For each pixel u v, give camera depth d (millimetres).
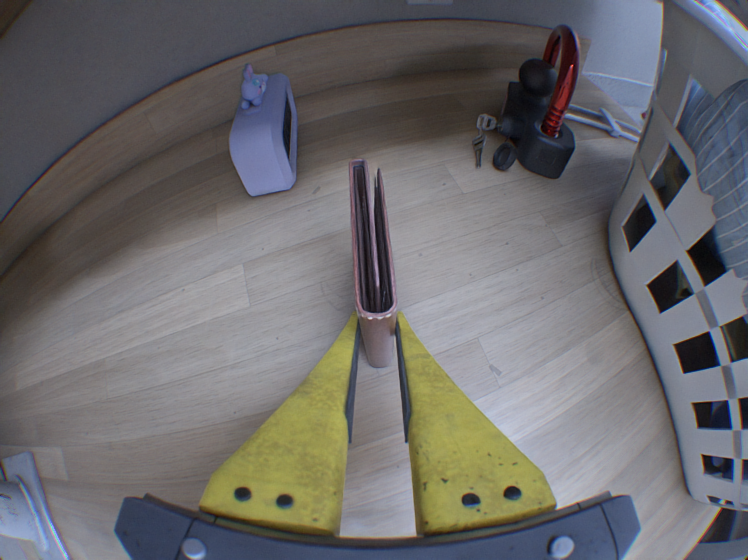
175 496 172
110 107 258
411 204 283
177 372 220
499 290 243
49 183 263
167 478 179
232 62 290
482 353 222
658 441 168
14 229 258
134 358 224
